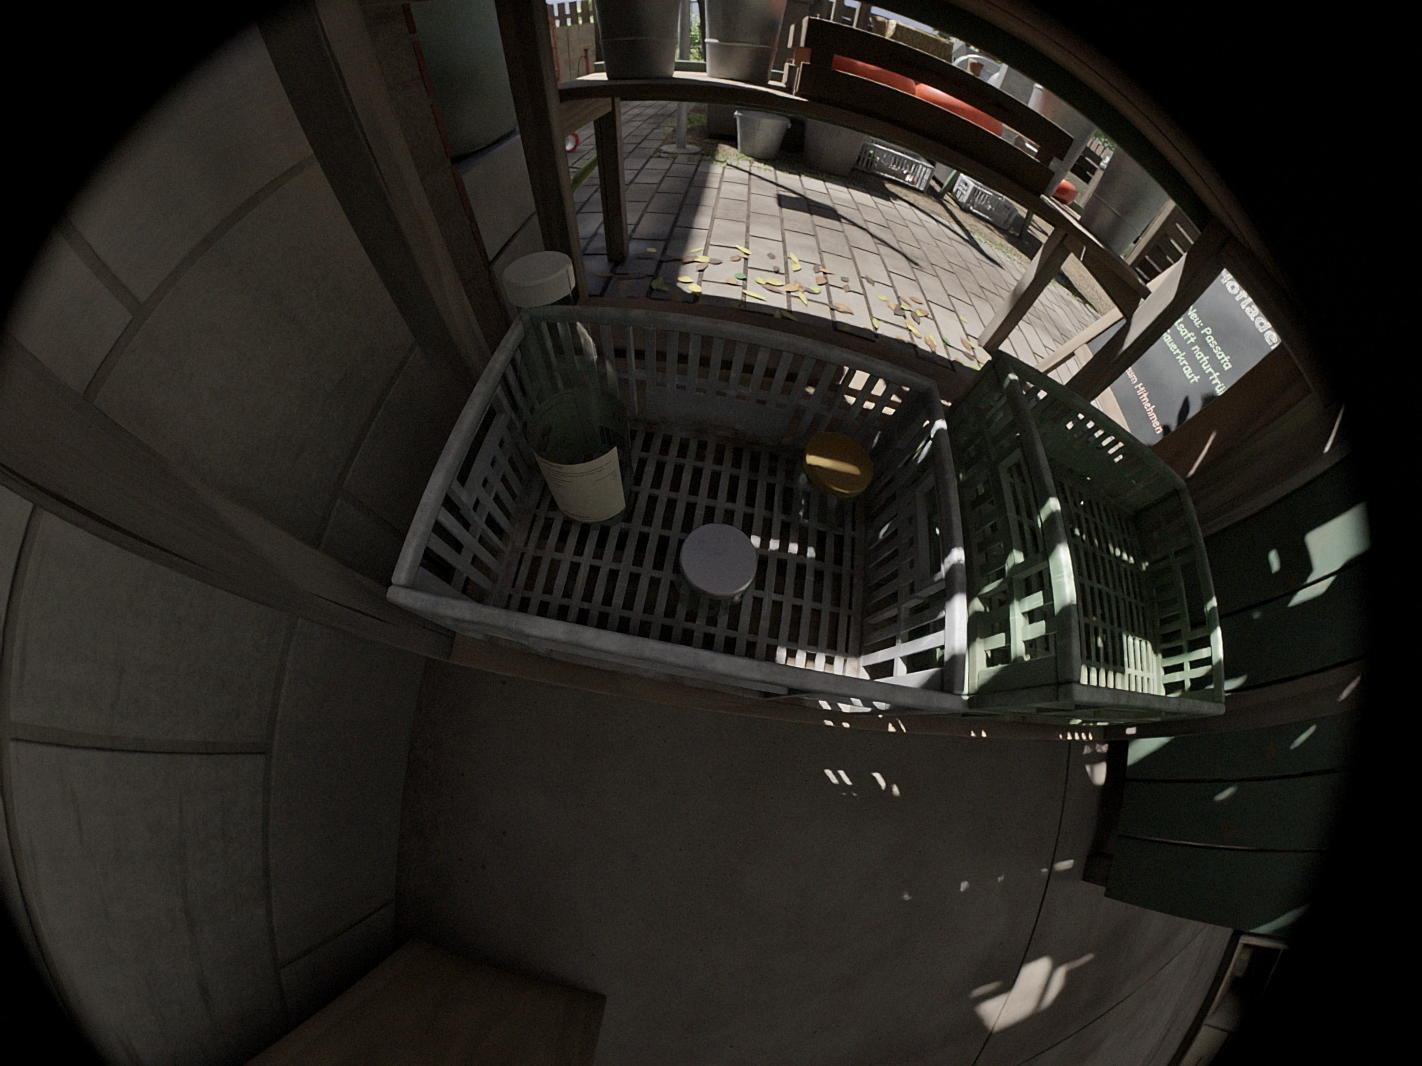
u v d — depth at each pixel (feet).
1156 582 0.893
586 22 3.948
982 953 1.277
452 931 1.392
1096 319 2.864
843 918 1.407
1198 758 0.751
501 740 1.623
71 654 0.221
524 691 1.674
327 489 0.963
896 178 3.314
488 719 1.644
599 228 2.610
